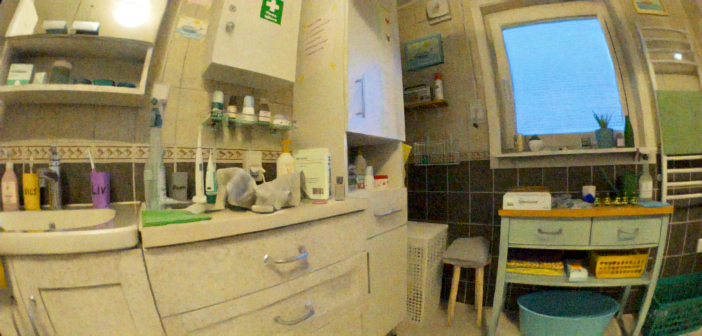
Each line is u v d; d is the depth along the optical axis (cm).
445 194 153.6
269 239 47.7
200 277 34.5
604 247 69.4
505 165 128.8
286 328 49.2
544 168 115.3
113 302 20.1
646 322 50.8
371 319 91.2
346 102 84.5
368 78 94.4
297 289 52.4
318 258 58.5
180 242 31.2
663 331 39.5
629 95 84.8
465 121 144.6
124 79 46.1
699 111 40.0
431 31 155.9
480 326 113.7
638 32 63.6
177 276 30.9
